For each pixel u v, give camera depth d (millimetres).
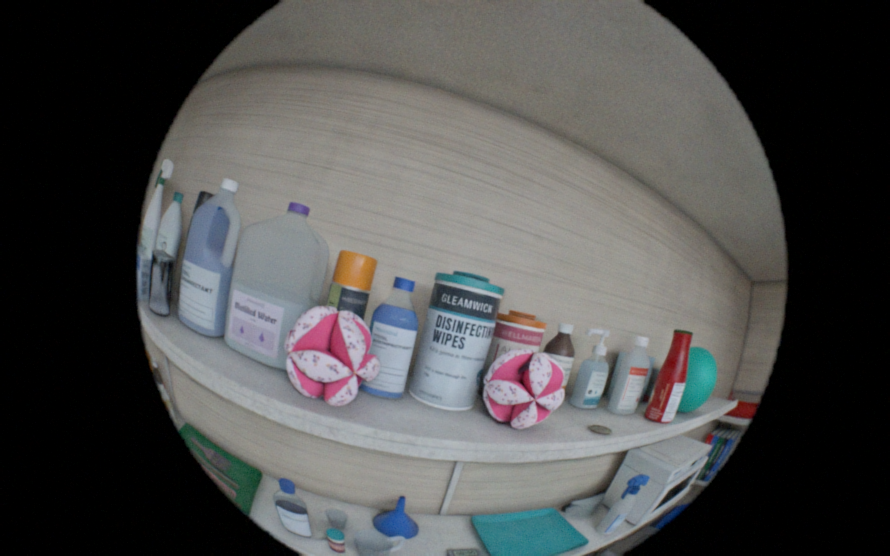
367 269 439
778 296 747
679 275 812
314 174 550
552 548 427
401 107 598
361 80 574
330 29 402
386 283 584
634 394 540
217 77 440
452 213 621
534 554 407
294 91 531
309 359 285
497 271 642
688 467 496
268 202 522
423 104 611
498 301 477
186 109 402
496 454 318
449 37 434
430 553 398
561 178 692
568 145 703
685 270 823
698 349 549
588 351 700
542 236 672
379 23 398
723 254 931
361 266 432
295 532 289
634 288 746
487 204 641
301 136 540
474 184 635
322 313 321
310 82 541
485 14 354
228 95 470
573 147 707
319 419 269
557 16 314
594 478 716
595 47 357
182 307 315
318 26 383
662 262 785
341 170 565
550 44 393
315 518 398
